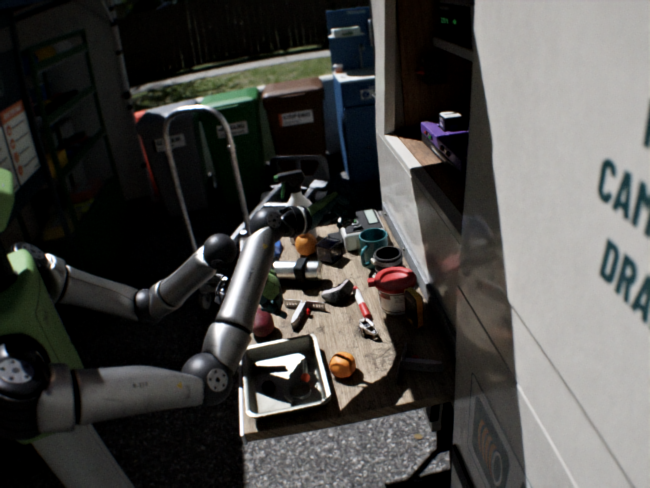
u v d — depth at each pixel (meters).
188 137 3.663
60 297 0.990
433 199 1.157
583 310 0.497
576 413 0.529
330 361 1.123
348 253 1.586
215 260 1.017
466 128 1.384
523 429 0.683
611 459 0.458
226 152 3.808
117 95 3.817
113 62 3.660
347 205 1.112
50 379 0.617
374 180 4.263
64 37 2.546
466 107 1.595
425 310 1.316
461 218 1.067
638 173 0.385
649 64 0.344
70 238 2.475
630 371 0.421
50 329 0.760
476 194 0.765
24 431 0.577
